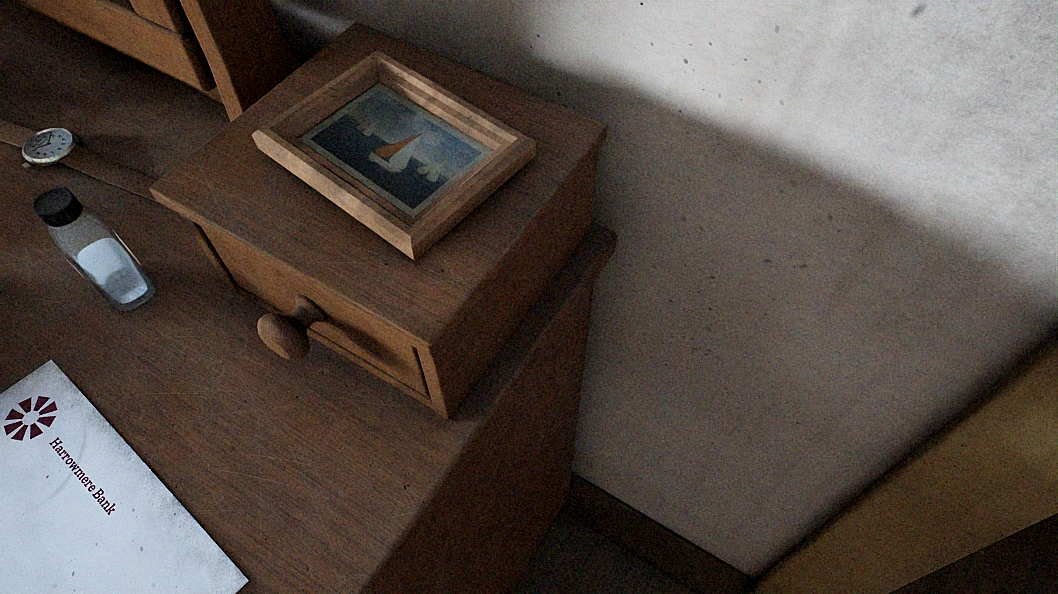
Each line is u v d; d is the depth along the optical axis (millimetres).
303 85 445
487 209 386
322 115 412
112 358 455
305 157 384
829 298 488
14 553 386
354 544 388
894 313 466
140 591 374
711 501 850
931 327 457
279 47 490
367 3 526
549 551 1130
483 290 365
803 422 618
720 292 548
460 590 657
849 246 445
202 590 374
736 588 984
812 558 768
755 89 398
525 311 462
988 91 332
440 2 483
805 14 352
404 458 415
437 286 357
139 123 579
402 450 418
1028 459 472
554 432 716
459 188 370
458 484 489
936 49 331
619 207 539
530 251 418
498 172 380
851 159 398
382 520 395
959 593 1092
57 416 431
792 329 534
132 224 518
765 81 391
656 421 773
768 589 909
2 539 390
